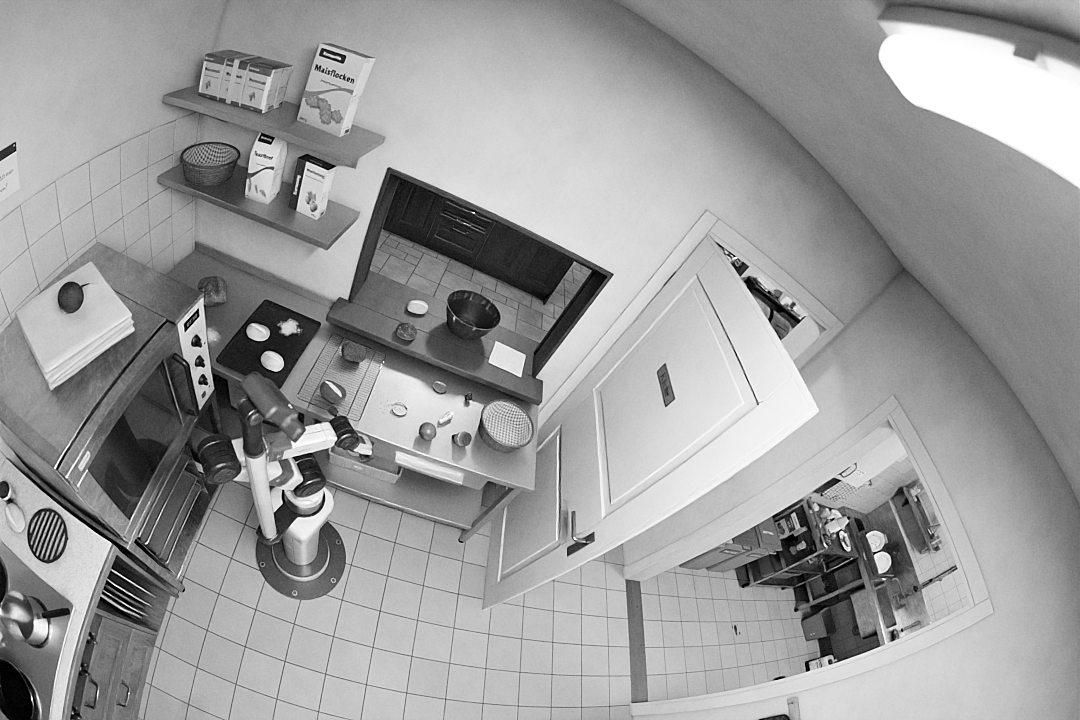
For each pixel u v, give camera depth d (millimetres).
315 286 1729
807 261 1549
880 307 1594
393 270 3592
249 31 916
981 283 595
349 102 1034
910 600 2457
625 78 1131
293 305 1685
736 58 797
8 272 431
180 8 619
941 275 919
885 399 1439
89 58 402
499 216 1499
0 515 391
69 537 572
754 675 2417
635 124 1241
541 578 1607
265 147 1086
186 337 940
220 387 1816
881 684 868
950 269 776
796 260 1552
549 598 2257
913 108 340
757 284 4598
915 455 1199
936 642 762
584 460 1710
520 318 4076
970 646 631
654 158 1322
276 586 1516
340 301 1750
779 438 869
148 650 864
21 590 340
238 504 1695
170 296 885
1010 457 793
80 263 715
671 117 1212
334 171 1237
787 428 856
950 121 278
